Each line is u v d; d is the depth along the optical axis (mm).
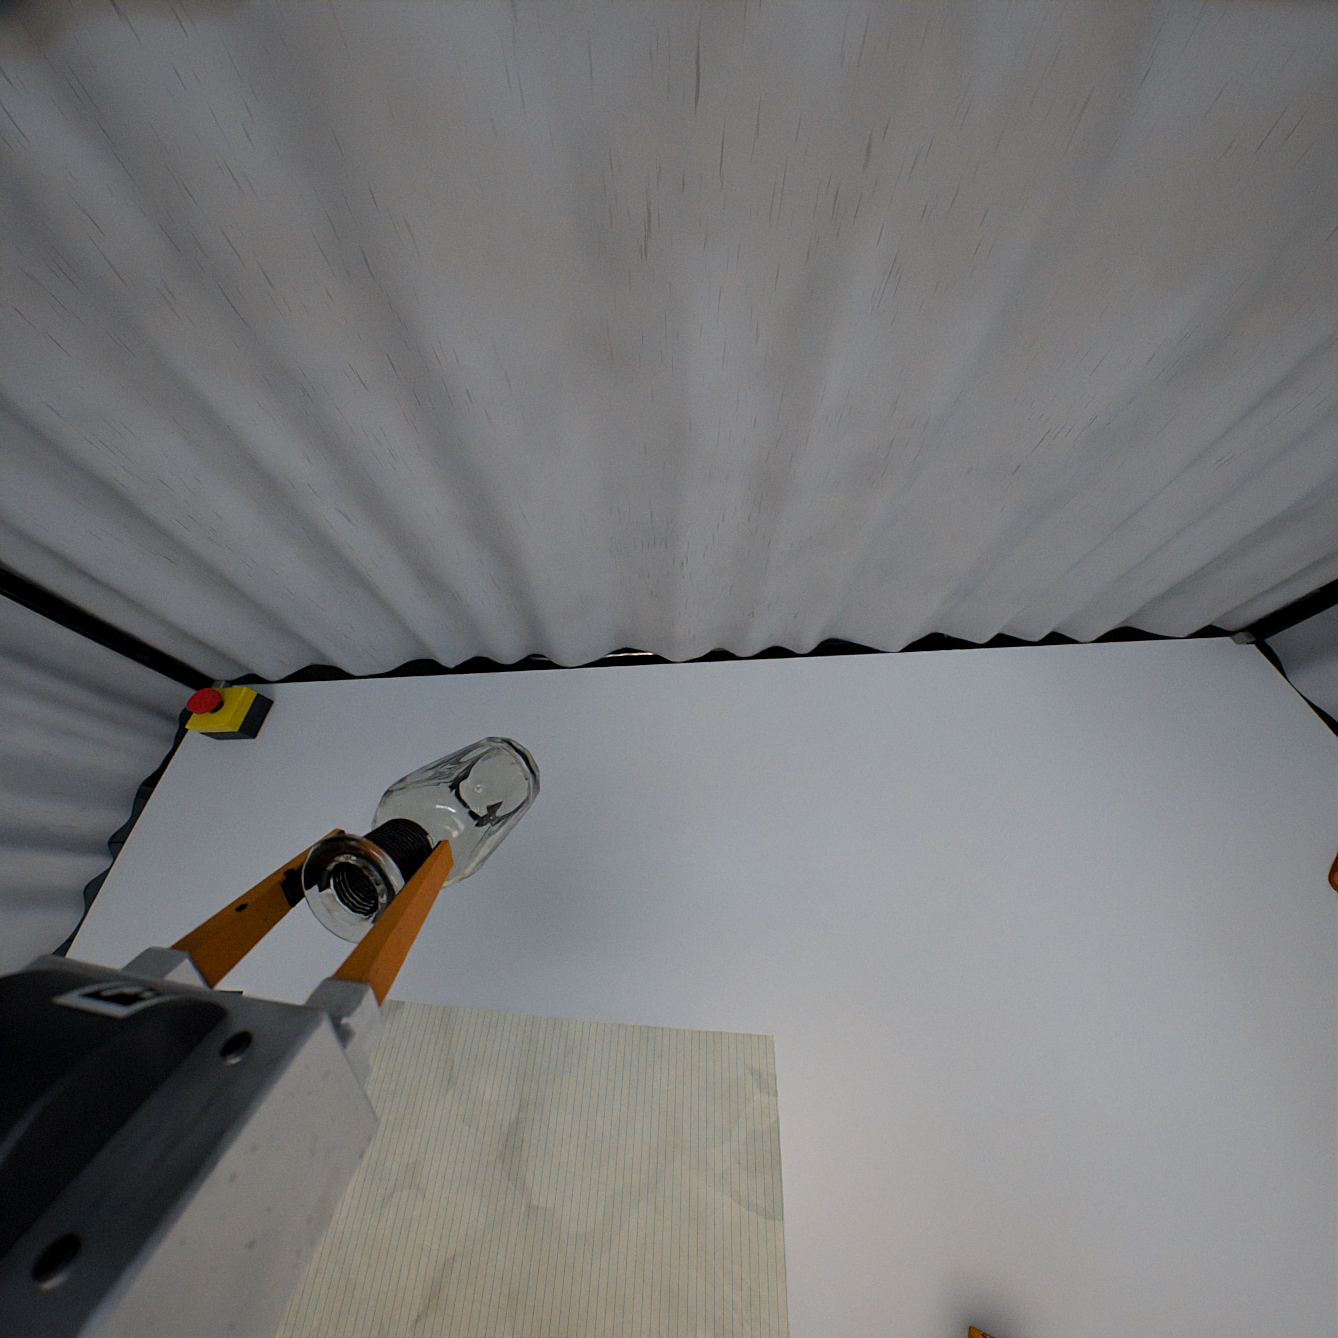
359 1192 354
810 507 425
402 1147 371
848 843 513
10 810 431
